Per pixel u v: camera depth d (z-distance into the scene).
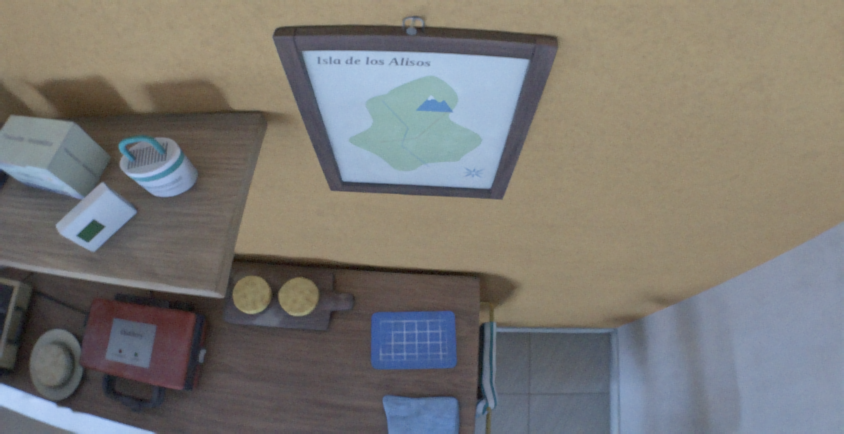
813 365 0.668
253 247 0.944
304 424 0.848
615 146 0.496
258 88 0.433
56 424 1.346
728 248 0.795
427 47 0.353
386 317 0.951
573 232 0.755
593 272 0.978
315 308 0.944
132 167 0.373
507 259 0.914
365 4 0.329
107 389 0.796
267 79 0.420
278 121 0.490
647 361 1.418
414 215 0.724
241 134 0.455
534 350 1.759
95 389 0.853
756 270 0.905
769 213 0.630
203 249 0.397
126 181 0.430
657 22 0.316
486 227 0.755
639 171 0.545
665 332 1.323
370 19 0.344
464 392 0.883
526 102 0.412
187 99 0.450
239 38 0.364
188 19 0.339
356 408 0.866
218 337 0.925
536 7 0.320
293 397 0.872
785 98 0.372
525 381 1.703
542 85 0.387
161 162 0.375
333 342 0.927
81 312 0.926
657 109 0.423
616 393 1.607
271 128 0.504
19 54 0.357
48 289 0.957
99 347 0.813
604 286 1.093
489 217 0.714
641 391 1.424
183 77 0.414
